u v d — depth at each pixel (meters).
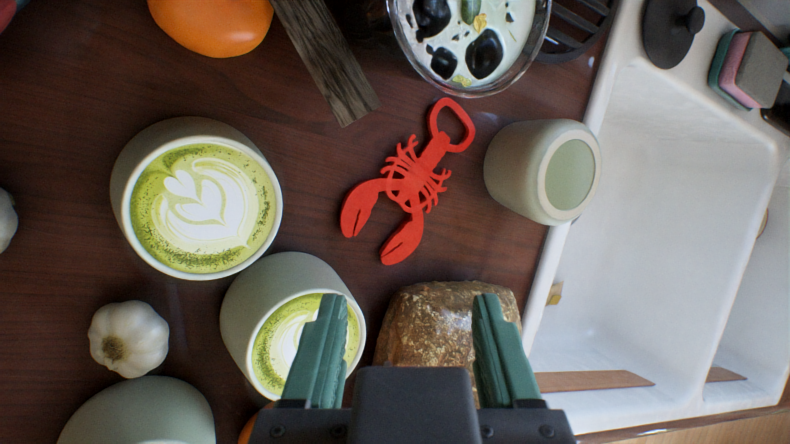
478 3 0.226
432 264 0.431
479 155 0.430
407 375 0.125
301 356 0.178
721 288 0.747
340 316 0.205
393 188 0.381
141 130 0.290
